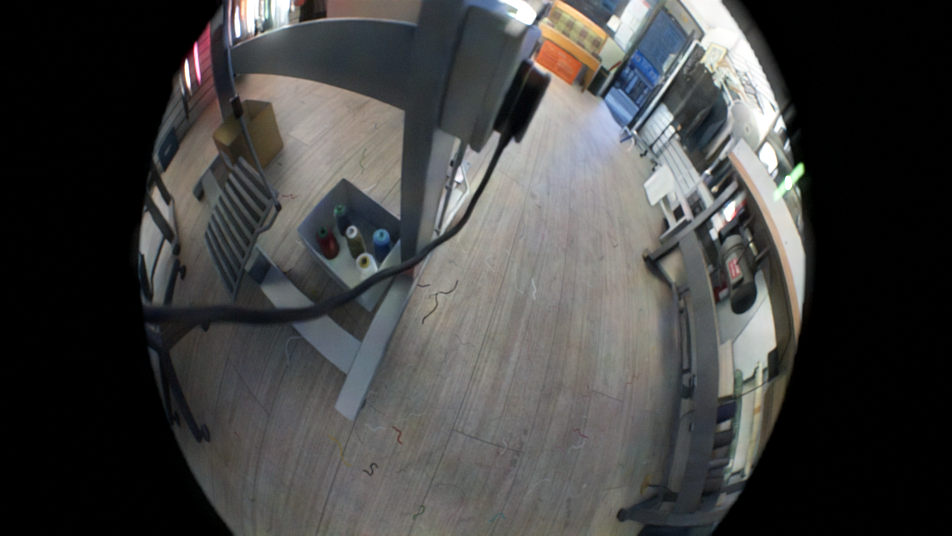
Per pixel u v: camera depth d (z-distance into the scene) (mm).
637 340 609
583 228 726
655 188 1148
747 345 507
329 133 543
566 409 436
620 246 785
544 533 271
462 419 370
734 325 770
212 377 157
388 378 360
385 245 392
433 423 350
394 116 659
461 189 603
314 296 365
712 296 444
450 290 473
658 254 763
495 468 339
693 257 533
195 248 212
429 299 450
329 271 351
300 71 191
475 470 329
